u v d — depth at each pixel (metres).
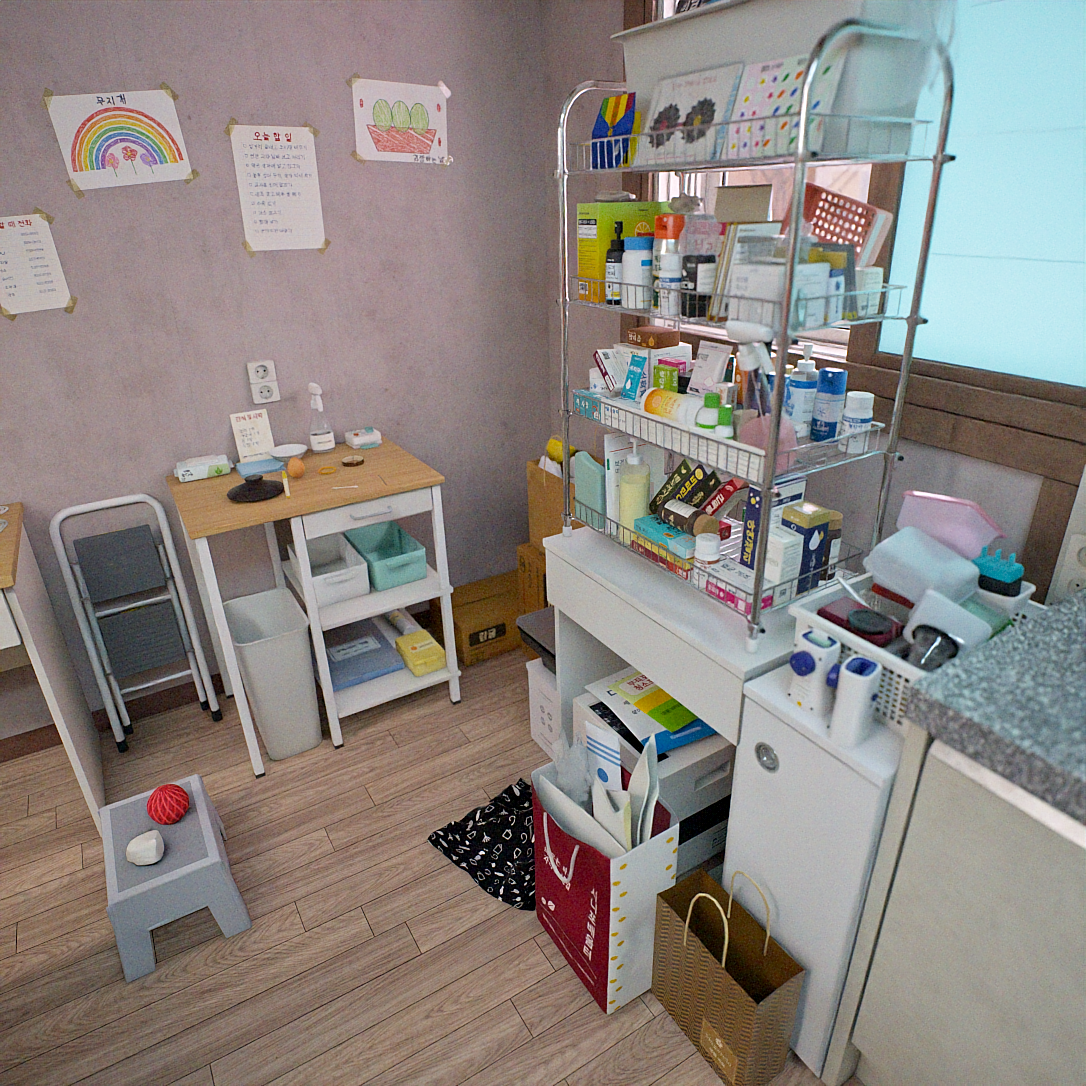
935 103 1.265
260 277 1.972
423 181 2.105
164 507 2.050
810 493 1.703
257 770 1.971
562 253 1.383
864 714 0.986
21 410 1.793
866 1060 1.222
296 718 2.013
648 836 1.220
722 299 1.097
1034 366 1.237
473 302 2.316
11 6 1.522
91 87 1.643
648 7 1.728
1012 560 1.055
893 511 1.526
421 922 1.567
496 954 1.494
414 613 2.611
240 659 1.878
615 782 1.387
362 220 2.057
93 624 2.012
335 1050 1.326
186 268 1.874
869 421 1.200
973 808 0.868
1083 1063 0.818
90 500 1.945
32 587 1.739
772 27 1.000
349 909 1.600
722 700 1.227
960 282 1.309
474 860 1.693
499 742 2.089
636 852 1.226
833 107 0.963
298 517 1.785
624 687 1.701
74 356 1.813
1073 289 1.158
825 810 1.058
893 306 1.431
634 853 1.224
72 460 1.890
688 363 1.496
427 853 1.736
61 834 1.810
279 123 1.866
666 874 1.292
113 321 1.830
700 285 1.142
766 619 1.293
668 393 1.283
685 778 1.523
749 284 1.044
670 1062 1.292
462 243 2.230
